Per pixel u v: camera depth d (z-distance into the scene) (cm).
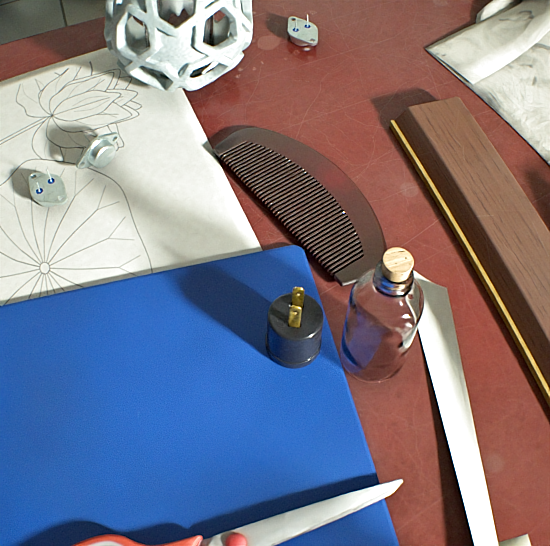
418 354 46.4
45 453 42.3
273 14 62.1
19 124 55.3
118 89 57.2
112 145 51.9
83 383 44.5
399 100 57.1
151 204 51.6
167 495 41.3
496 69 58.7
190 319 46.8
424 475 42.6
